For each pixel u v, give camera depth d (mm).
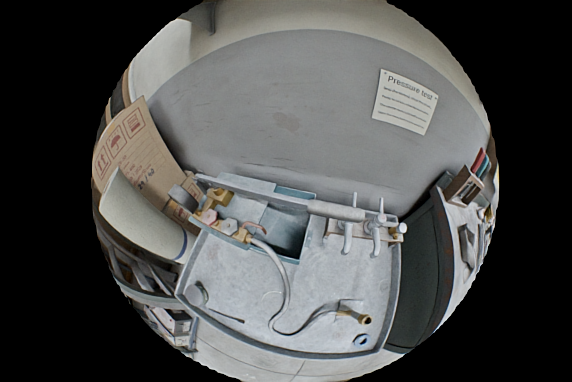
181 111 324
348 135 278
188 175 565
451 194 182
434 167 234
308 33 128
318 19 98
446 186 207
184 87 245
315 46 148
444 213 190
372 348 109
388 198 390
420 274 210
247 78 224
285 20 108
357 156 313
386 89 167
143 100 187
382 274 299
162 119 369
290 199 240
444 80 73
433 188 255
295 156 375
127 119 147
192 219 298
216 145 425
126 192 146
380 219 280
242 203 339
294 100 250
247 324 212
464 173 133
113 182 92
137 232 169
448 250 134
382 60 128
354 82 184
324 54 158
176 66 177
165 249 275
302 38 139
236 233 247
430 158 224
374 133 251
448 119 129
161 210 429
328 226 356
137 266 263
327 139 304
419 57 78
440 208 210
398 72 131
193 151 496
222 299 257
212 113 317
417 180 291
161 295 195
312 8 77
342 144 302
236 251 372
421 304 129
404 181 314
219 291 274
